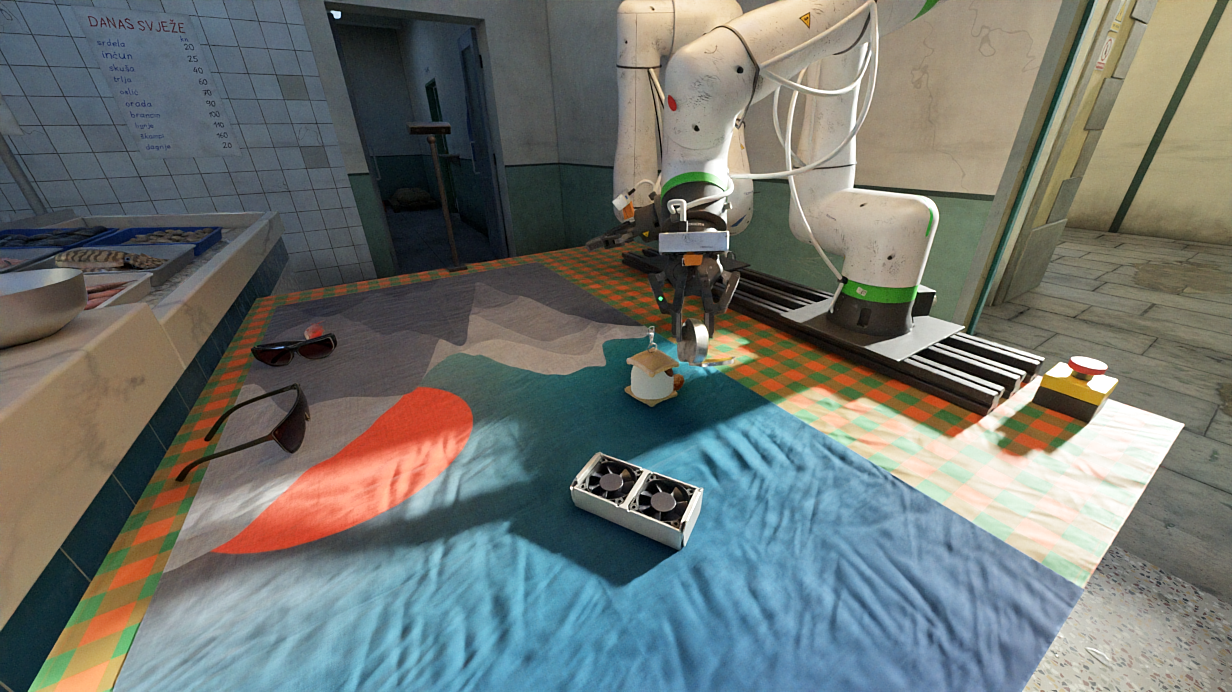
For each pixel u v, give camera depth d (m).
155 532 0.477
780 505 0.491
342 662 0.352
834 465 0.548
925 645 0.353
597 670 0.342
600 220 3.616
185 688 0.337
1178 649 1.026
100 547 0.567
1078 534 0.447
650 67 0.943
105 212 2.625
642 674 0.339
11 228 1.490
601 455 0.533
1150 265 3.887
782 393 0.706
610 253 1.602
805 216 0.891
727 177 0.663
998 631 0.361
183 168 2.737
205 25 2.568
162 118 2.610
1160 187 4.748
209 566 0.436
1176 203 4.681
